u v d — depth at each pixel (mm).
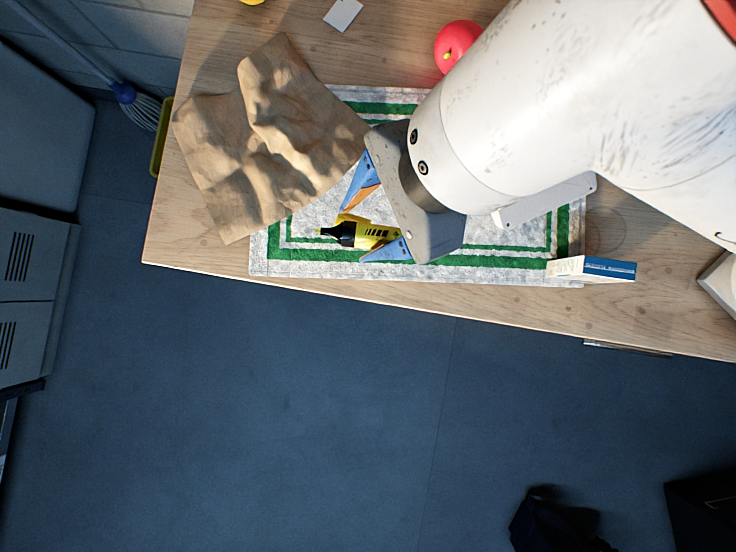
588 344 693
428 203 245
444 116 179
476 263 596
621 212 606
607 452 1483
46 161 1329
